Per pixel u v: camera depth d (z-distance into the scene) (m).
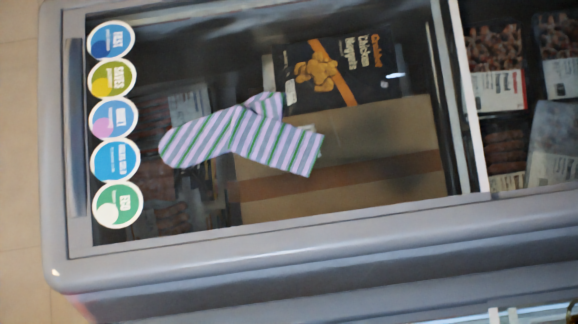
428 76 3.361
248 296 2.853
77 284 2.686
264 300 2.888
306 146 2.719
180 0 2.930
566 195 2.612
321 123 2.968
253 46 3.162
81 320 3.575
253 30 3.094
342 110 2.973
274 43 3.159
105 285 2.689
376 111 2.962
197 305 2.875
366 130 2.949
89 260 2.689
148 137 3.079
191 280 2.728
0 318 3.605
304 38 3.151
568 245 2.759
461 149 2.690
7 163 3.764
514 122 2.957
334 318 2.587
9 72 3.865
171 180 3.009
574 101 3.004
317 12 3.048
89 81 2.853
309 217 2.667
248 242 2.661
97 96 2.833
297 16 3.056
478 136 2.681
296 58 3.081
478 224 2.619
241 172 2.951
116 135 2.788
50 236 2.717
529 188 2.645
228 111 2.772
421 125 2.937
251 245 2.658
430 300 2.573
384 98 3.028
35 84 3.841
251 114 2.749
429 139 2.923
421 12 3.093
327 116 2.972
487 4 3.089
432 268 2.805
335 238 2.643
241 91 3.364
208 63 3.216
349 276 2.800
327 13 3.054
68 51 2.861
